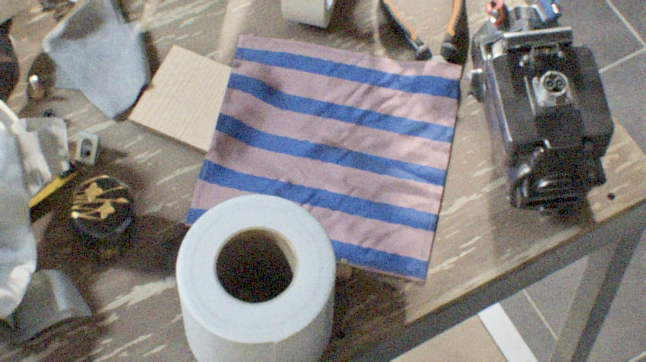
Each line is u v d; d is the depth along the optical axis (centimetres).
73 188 136.3
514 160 126.4
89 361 125.8
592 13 251.9
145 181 136.8
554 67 128.8
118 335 127.3
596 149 126.8
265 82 142.3
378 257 132.0
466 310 133.7
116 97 141.6
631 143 140.1
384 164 138.1
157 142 139.5
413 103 142.4
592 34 249.1
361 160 138.3
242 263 126.4
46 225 133.8
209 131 138.1
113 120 141.0
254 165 137.8
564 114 125.7
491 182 137.3
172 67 142.6
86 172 137.4
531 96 126.4
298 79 144.0
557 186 128.2
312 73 144.5
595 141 125.5
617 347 214.0
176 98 140.3
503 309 217.4
